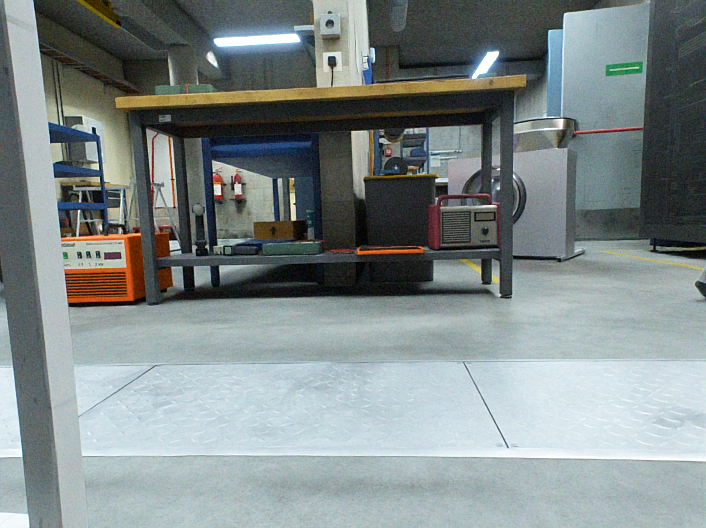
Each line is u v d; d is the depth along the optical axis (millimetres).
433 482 612
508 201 1796
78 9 5844
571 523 527
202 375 1048
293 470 651
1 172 300
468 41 7325
